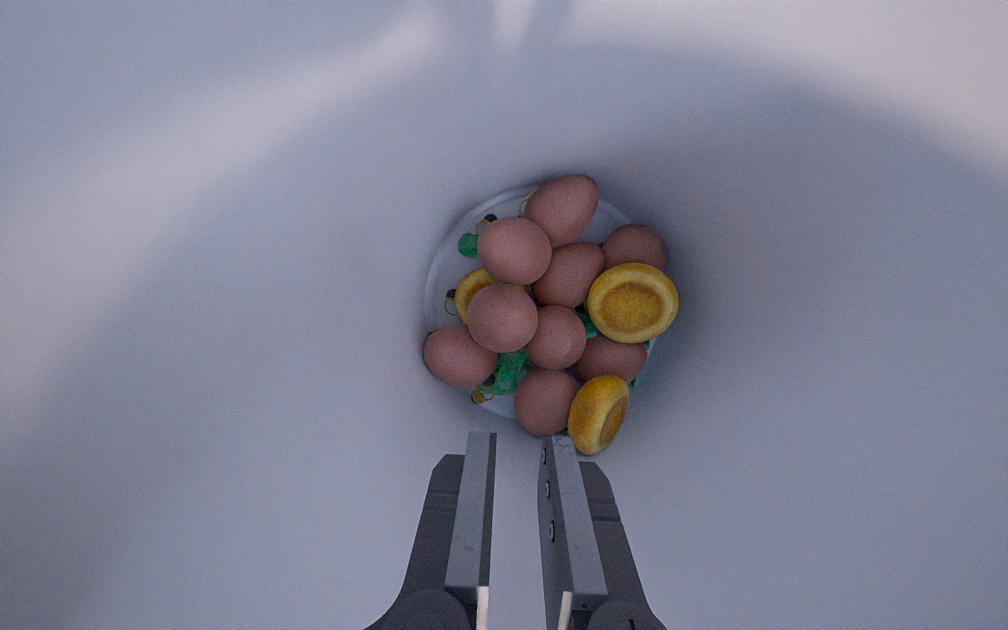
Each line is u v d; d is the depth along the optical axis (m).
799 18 0.141
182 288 0.080
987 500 0.150
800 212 0.221
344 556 0.135
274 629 0.099
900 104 0.150
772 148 0.207
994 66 0.123
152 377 0.076
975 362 0.162
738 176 0.241
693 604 0.192
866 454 0.194
